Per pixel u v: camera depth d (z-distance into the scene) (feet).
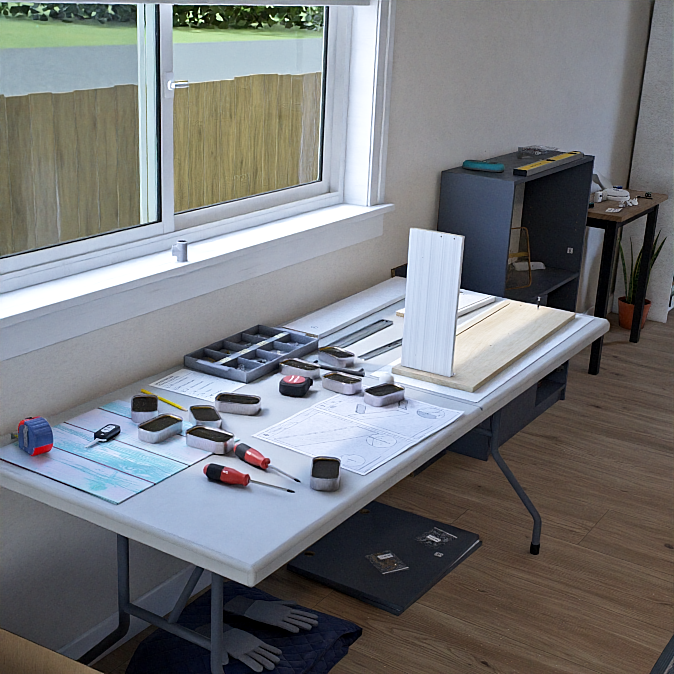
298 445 7.483
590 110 16.456
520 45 13.743
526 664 9.251
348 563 10.483
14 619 8.125
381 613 9.883
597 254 18.271
